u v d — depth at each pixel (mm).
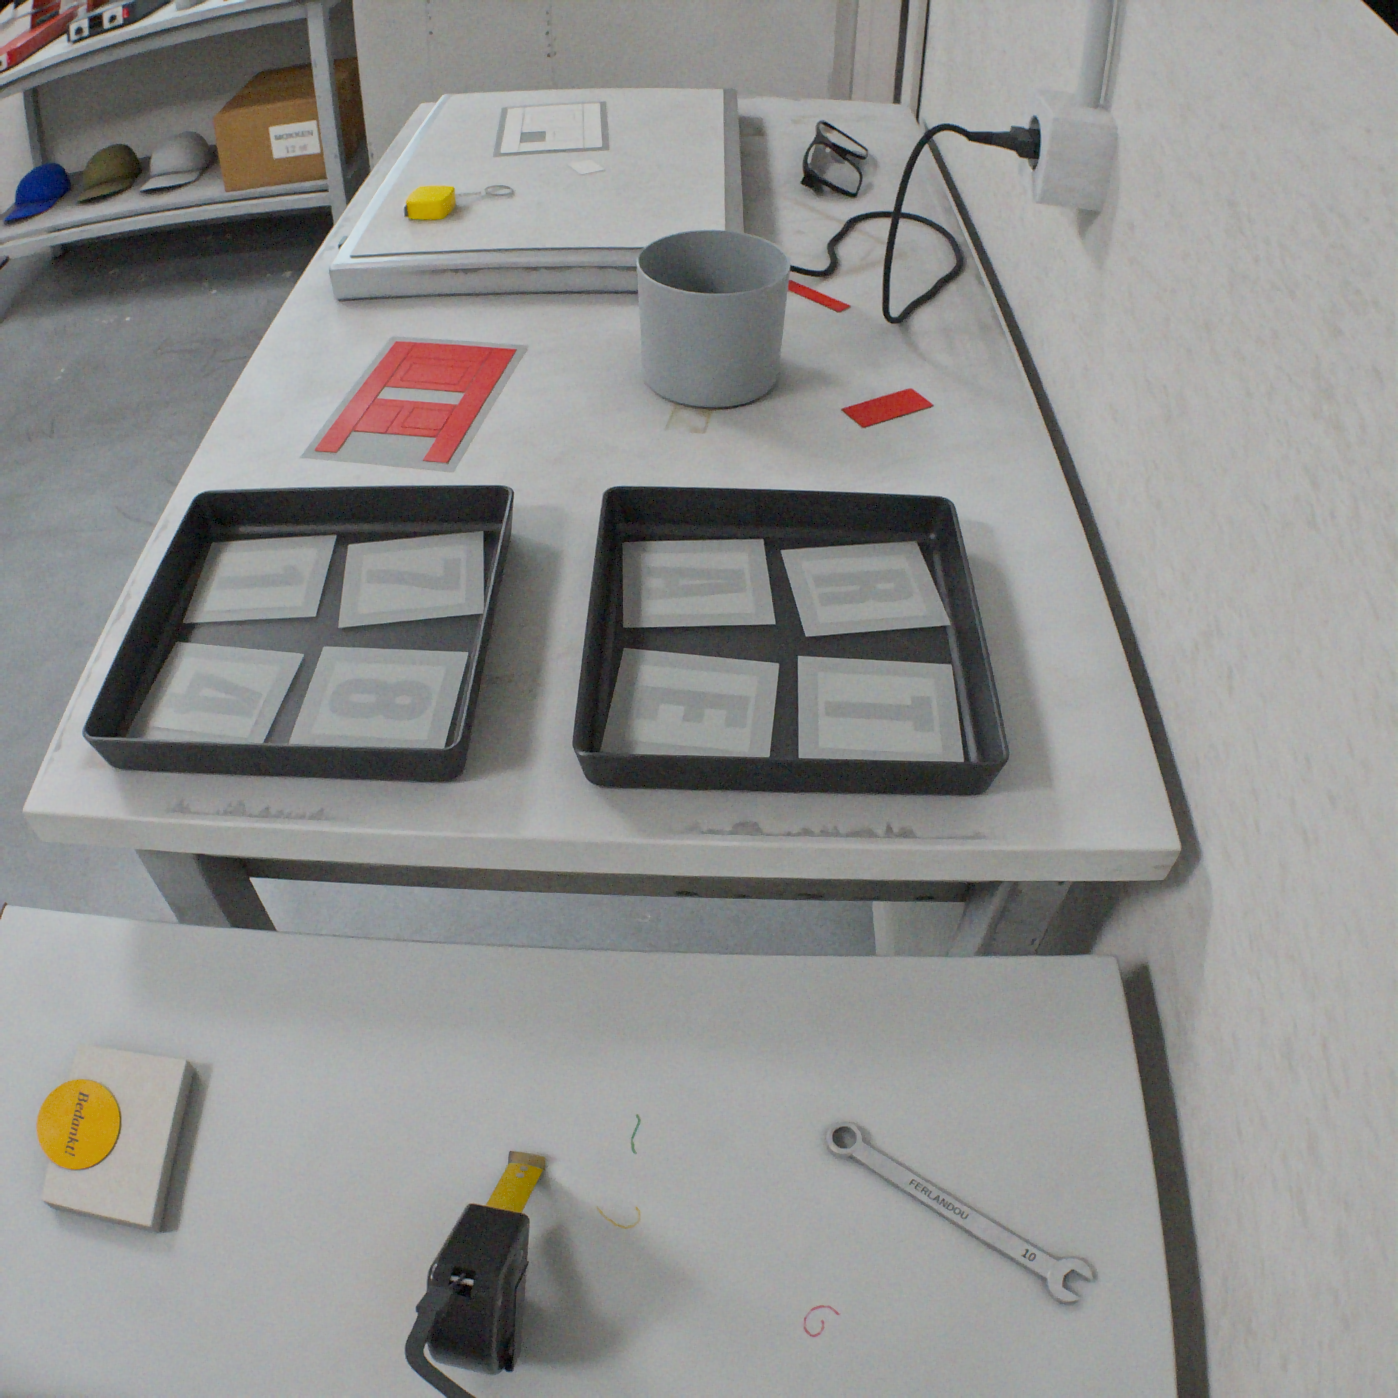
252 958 566
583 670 550
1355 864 388
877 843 520
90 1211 456
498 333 821
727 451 718
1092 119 615
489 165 969
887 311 784
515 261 838
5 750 1691
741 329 702
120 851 1566
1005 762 513
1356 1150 359
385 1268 462
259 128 2358
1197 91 487
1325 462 412
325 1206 480
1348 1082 375
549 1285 460
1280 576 457
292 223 2996
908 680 579
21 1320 421
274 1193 483
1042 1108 513
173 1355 424
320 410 757
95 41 2020
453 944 575
